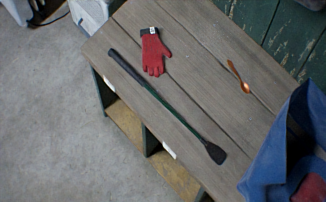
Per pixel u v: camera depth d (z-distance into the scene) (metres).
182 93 1.025
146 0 1.148
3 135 1.455
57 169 1.409
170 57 1.063
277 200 0.863
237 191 0.921
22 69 1.578
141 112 1.000
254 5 0.994
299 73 1.012
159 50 1.056
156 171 1.418
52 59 1.600
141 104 1.009
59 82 1.556
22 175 1.393
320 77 0.948
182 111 1.004
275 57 1.060
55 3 1.721
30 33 1.652
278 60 1.057
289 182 0.885
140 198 1.375
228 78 1.047
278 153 0.800
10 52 1.611
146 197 1.377
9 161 1.413
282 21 0.943
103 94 1.347
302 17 0.874
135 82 1.035
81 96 1.533
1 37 1.643
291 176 0.891
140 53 1.072
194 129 0.985
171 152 0.969
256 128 0.990
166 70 1.053
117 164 1.424
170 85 1.034
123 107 1.433
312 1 0.688
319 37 0.868
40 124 1.479
